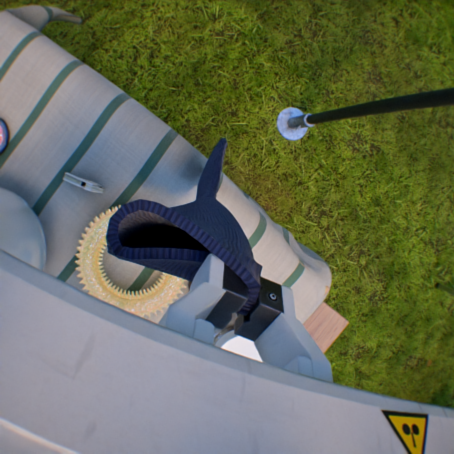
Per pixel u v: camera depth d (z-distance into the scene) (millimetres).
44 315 68
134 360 71
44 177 473
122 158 490
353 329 1516
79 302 75
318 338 957
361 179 1403
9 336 60
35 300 69
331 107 1330
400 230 1487
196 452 61
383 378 1597
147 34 1148
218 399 74
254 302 124
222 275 122
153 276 530
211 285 116
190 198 515
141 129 489
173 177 505
